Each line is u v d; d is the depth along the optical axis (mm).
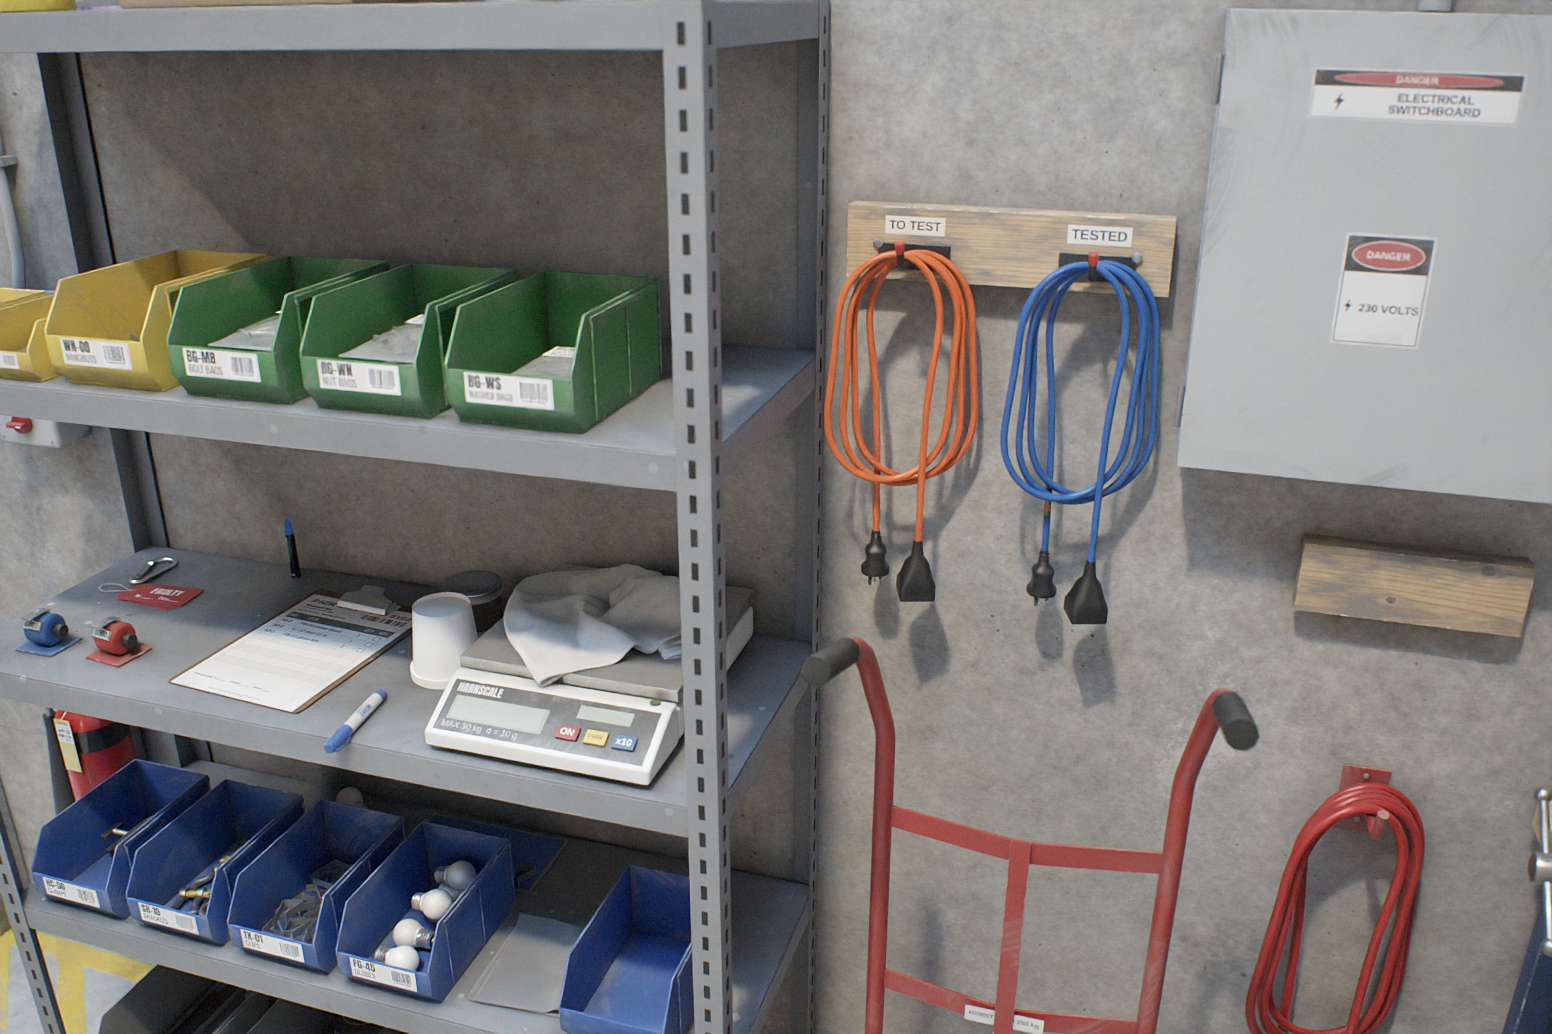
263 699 1677
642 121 1636
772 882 2003
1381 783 1656
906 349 1641
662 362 1618
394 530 2001
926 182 1556
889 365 1656
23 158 1959
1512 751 1590
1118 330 1551
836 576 1793
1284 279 1364
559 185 1703
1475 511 1499
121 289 1612
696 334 1238
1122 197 1493
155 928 1895
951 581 1742
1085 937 1888
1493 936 1689
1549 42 1209
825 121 1551
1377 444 1397
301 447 1439
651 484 1318
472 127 1710
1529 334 1309
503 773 1528
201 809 1999
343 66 1735
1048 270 1516
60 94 1879
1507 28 1216
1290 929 1779
